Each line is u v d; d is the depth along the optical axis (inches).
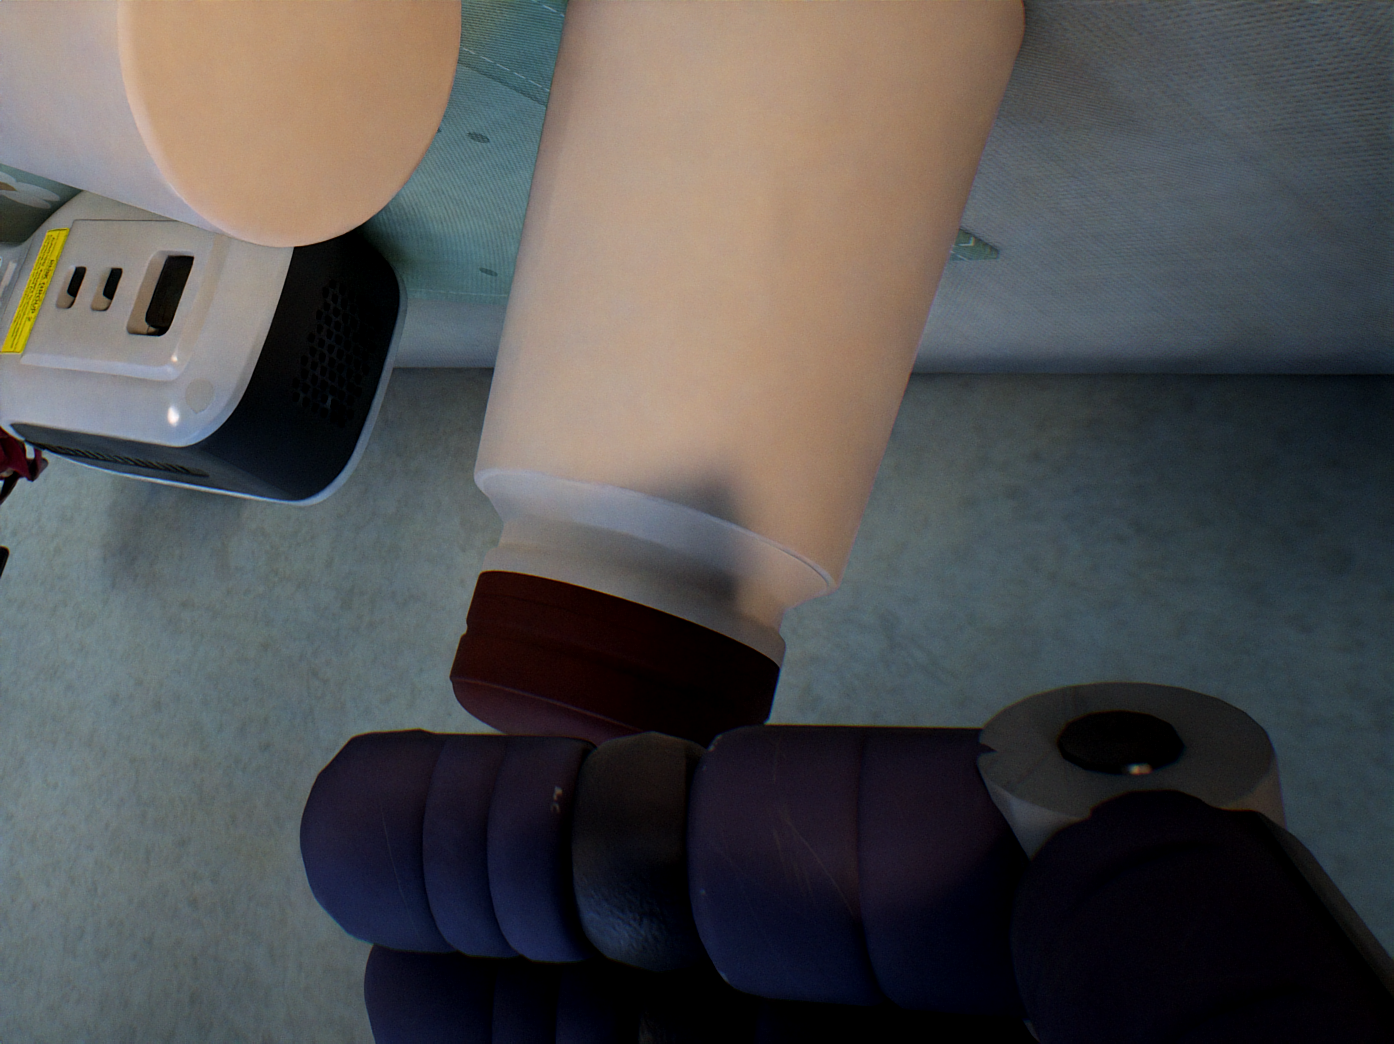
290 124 9.59
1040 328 13.83
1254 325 12.50
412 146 10.22
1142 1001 3.47
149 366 15.83
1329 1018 3.23
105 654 25.97
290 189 9.62
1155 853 3.83
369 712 20.81
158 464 17.15
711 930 4.47
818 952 4.35
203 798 22.57
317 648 22.13
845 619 16.23
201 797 22.61
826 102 8.69
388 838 4.89
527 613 8.41
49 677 26.93
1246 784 4.03
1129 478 14.68
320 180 9.76
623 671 8.13
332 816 5.01
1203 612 13.70
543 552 8.51
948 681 15.14
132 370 16.06
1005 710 4.55
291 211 9.63
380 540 22.12
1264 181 10.59
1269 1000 3.33
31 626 28.08
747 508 8.24
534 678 8.23
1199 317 12.68
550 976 5.13
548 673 8.21
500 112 13.23
